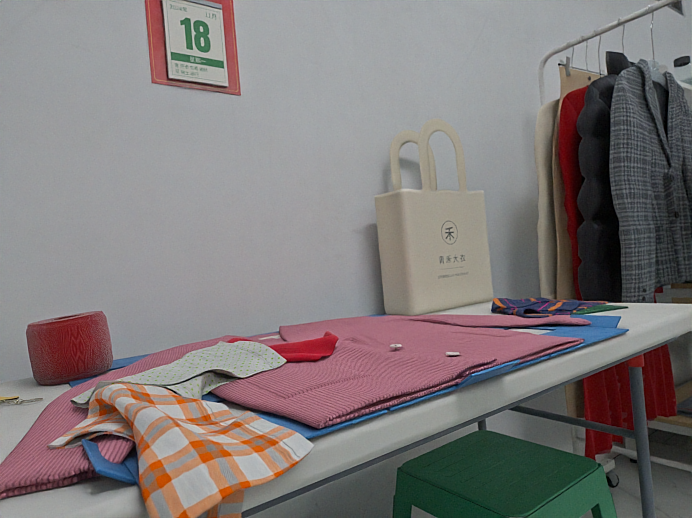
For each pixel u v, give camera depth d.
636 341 0.717
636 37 2.248
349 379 0.508
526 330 0.787
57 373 0.679
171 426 0.349
